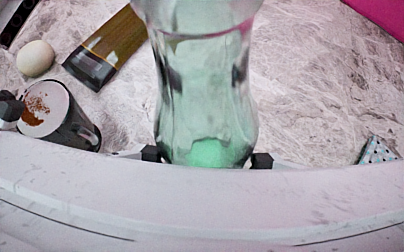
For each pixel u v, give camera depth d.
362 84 0.396
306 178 0.064
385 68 0.424
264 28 0.481
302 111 0.360
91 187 0.051
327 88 0.390
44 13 0.494
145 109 0.355
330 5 0.553
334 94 0.382
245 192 0.056
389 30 0.498
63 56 0.414
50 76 0.383
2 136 0.070
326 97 0.377
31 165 0.055
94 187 0.051
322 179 0.062
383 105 0.365
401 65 0.432
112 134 0.325
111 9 0.503
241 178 0.066
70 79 0.382
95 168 0.063
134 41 0.419
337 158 0.306
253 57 0.430
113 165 0.067
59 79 0.380
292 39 0.464
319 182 0.060
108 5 0.512
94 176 0.057
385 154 0.276
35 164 0.056
